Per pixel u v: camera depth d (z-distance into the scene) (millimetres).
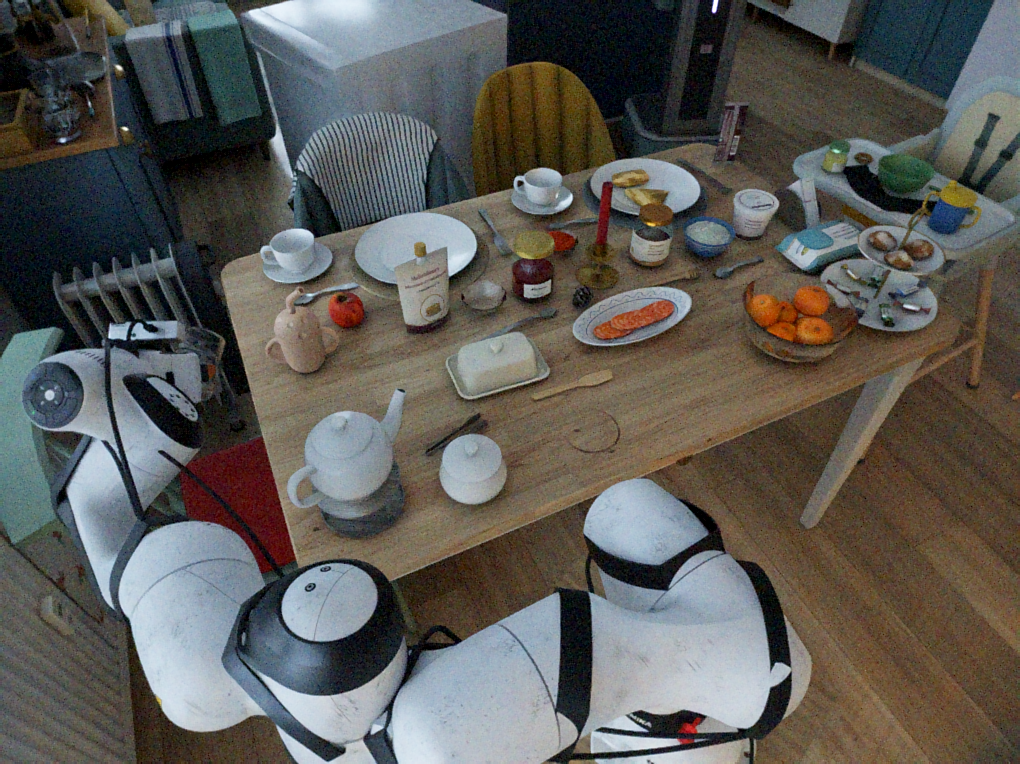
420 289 1191
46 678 1083
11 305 1739
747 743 830
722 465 1960
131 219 1740
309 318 1120
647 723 740
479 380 1124
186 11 3360
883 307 1266
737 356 1211
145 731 1465
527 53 2839
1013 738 1443
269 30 2033
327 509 919
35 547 1191
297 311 1115
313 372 1188
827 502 1713
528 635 517
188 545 564
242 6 4801
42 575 1192
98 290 1606
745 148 3287
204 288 1715
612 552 628
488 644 512
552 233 1430
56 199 1628
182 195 3010
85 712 1180
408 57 1956
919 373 1912
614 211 1536
